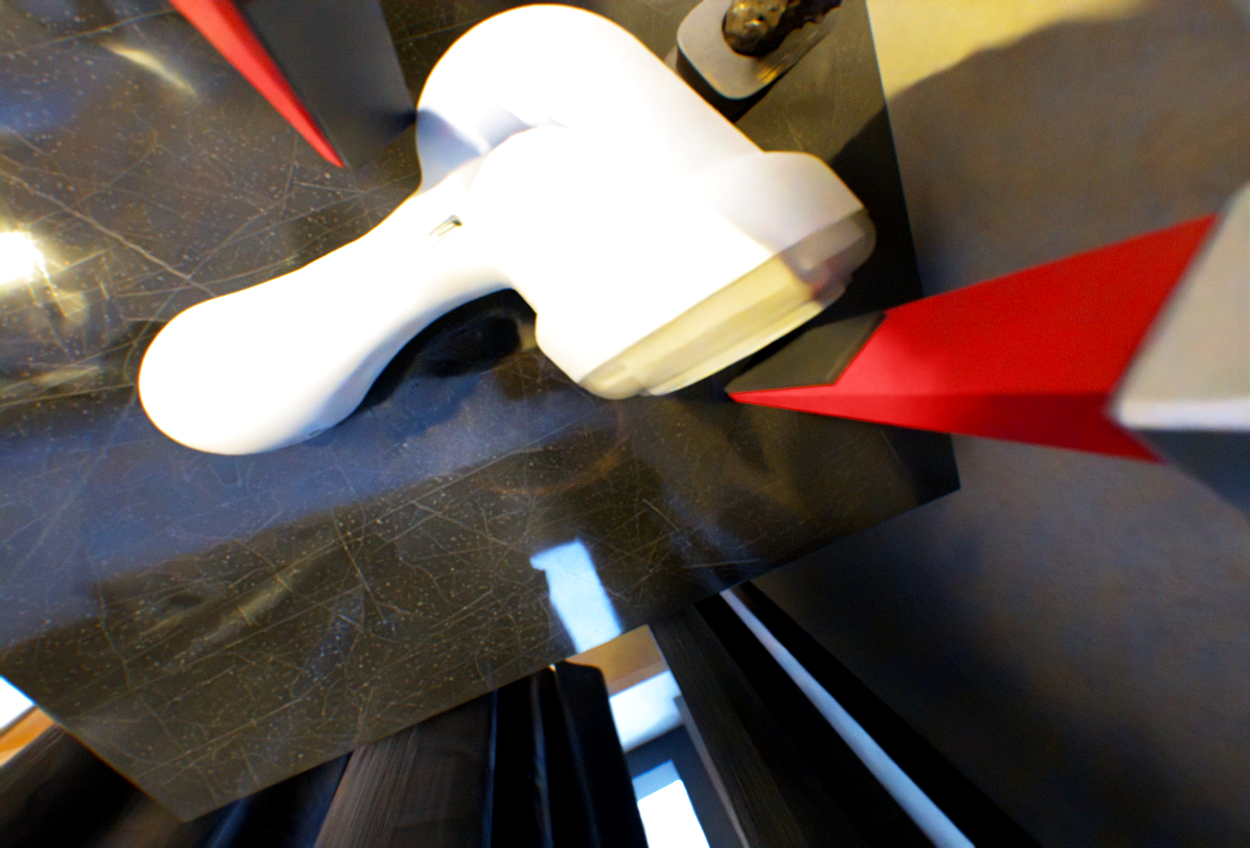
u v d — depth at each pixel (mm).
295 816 305
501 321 122
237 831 273
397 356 116
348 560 123
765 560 167
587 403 134
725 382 147
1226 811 169
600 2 113
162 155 95
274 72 54
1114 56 105
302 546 119
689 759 701
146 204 96
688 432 146
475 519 131
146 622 112
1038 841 295
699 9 106
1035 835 295
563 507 139
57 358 97
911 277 160
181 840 221
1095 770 219
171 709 118
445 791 160
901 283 159
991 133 133
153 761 119
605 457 140
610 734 533
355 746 135
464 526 131
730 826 599
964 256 157
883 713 332
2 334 94
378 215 109
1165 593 151
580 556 144
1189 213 106
